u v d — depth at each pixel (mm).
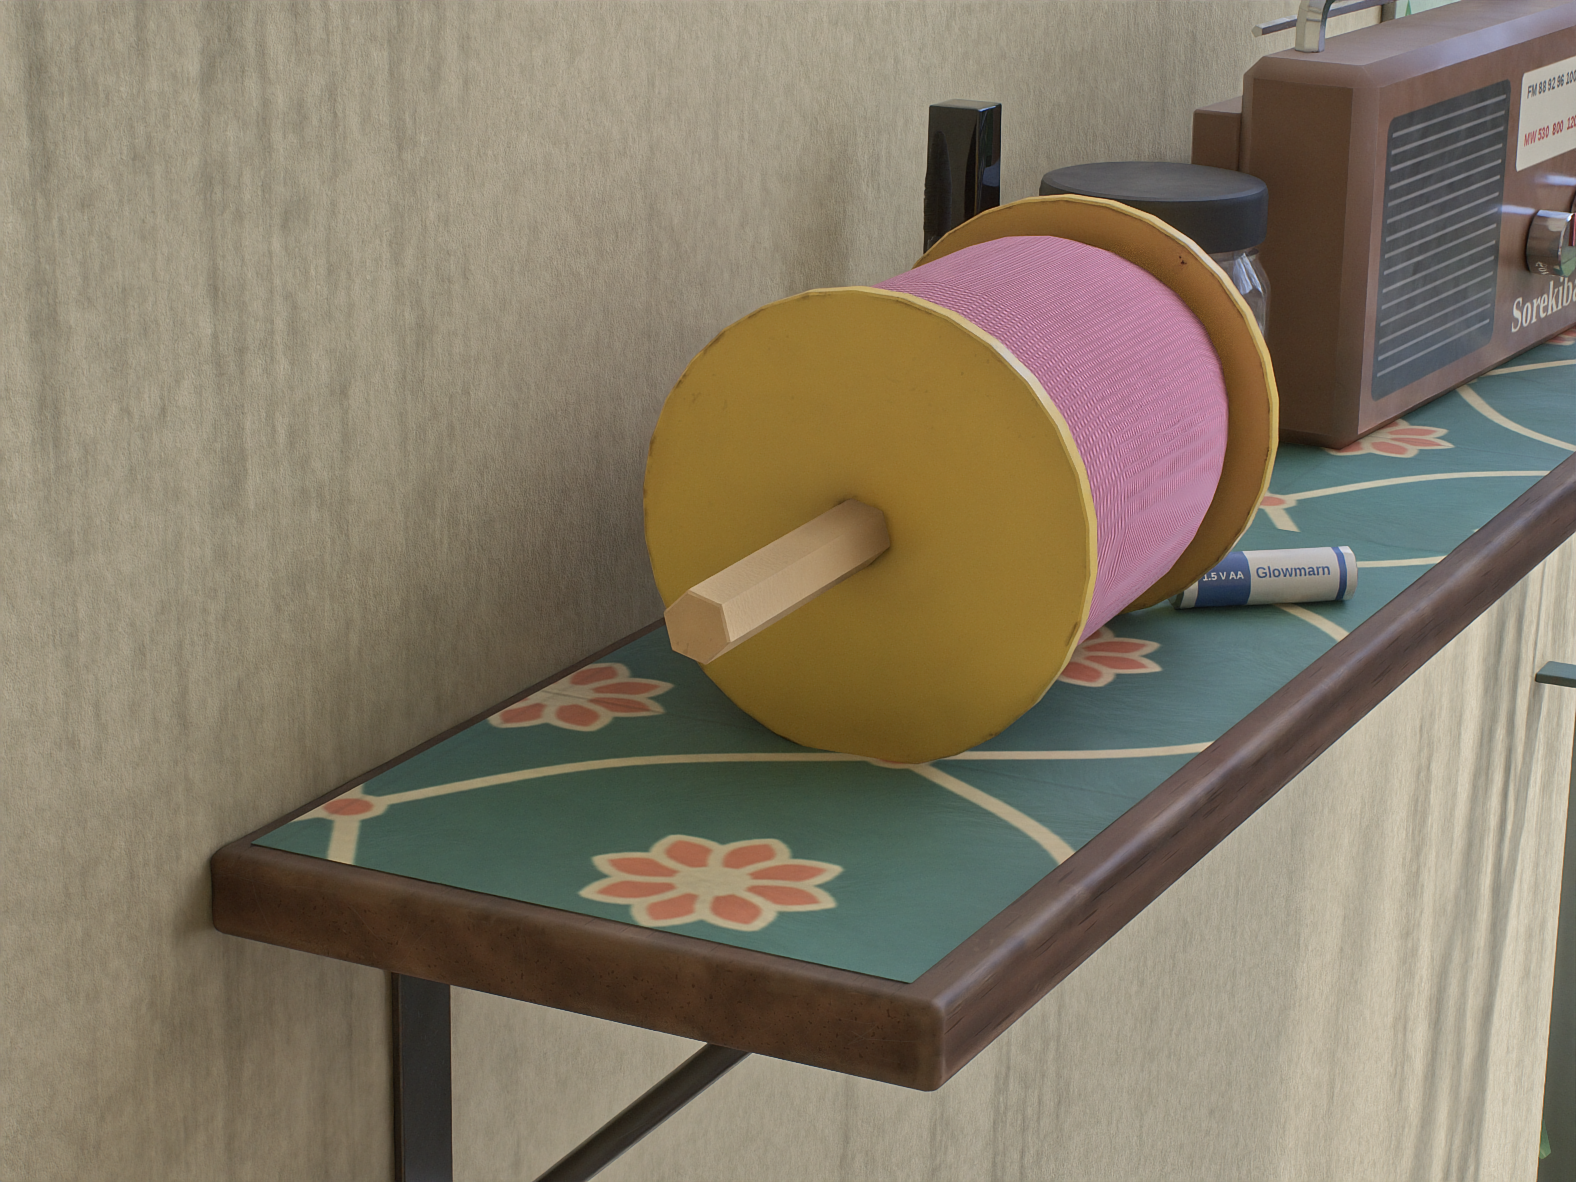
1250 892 1397
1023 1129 1211
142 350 707
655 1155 963
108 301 695
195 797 746
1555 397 1164
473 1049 866
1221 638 906
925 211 957
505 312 829
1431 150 1104
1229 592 924
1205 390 866
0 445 672
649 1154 959
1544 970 1863
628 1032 938
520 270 832
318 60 747
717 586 734
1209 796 803
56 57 670
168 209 708
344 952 741
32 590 687
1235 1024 1404
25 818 695
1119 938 1269
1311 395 1088
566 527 869
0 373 669
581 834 764
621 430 887
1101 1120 1280
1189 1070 1361
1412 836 1596
